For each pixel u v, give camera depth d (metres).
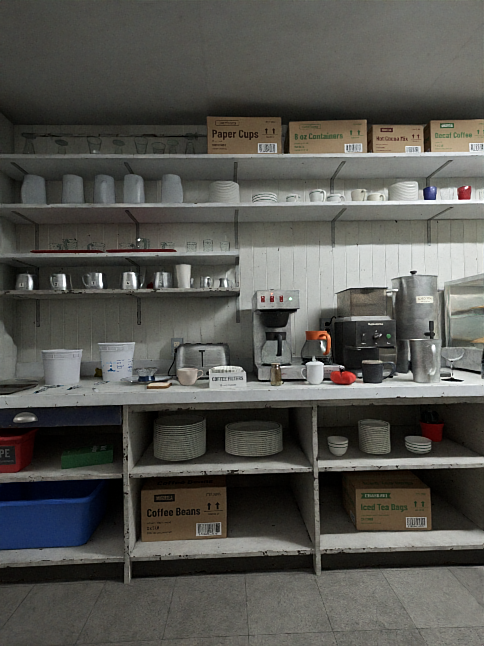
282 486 2.229
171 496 1.678
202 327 2.246
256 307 1.783
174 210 2.020
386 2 1.453
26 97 1.983
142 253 1.952
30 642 1.279
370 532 1.714
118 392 1.552
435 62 1.784
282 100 2.042
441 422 1.974
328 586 1.515
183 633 1.297
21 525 1.627
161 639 1.274
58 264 2.144
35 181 2.224
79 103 2.039
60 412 1.545
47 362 1.814
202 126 2.268
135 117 2.176
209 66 1.773
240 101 2.043
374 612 1.376
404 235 2.294
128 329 2.232
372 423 1.812
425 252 2.297
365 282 2.282
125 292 1.946
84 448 1.739
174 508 1.677
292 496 2.093
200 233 2.256
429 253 2.297
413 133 2.053
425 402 1.611
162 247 2.247
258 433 1.701
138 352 2.231
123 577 1.597
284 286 2.266
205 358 1.884
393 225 2.294
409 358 2.163
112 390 1.609
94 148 2.246
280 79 1.873
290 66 1.784
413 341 1.673
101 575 1.602
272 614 1.373
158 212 2.049
